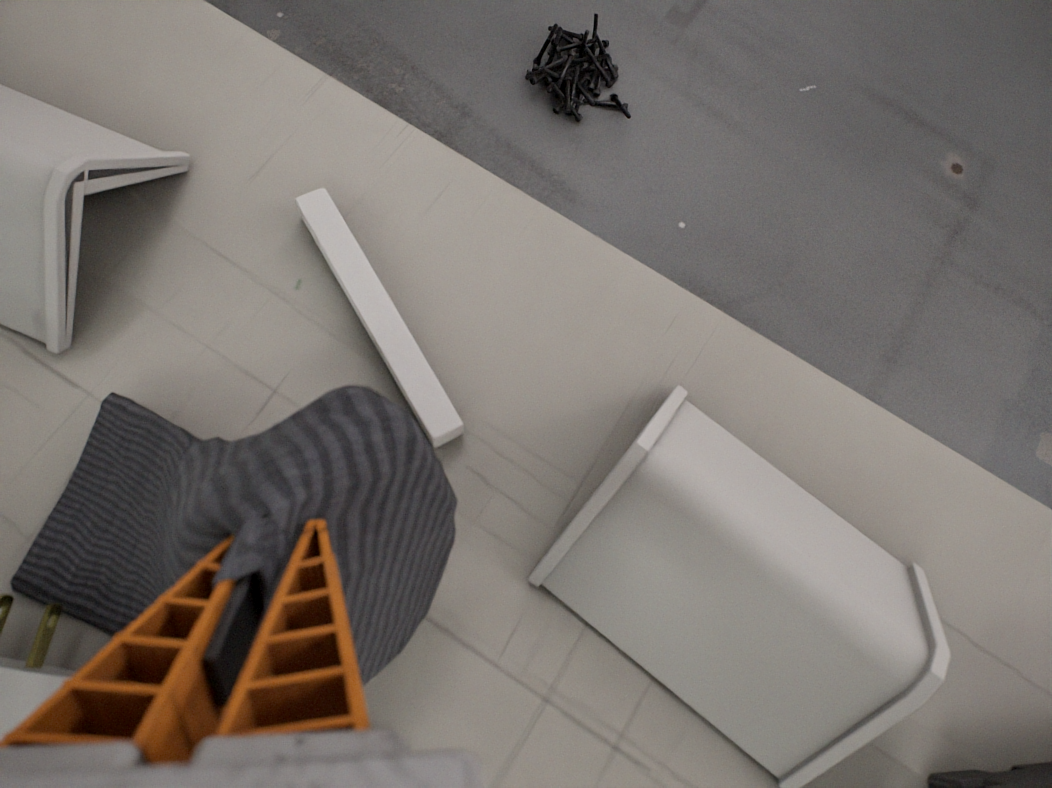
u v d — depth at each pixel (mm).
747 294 1259
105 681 113
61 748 94
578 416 244
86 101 265
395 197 263
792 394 253
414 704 215
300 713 109
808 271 1281
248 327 245
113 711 109
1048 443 1220
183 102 268
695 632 209
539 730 216
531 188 1287
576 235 264
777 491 224
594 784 212
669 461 199
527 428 242
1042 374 1257
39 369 235
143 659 117
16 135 217
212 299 247
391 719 213
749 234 1293
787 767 212
